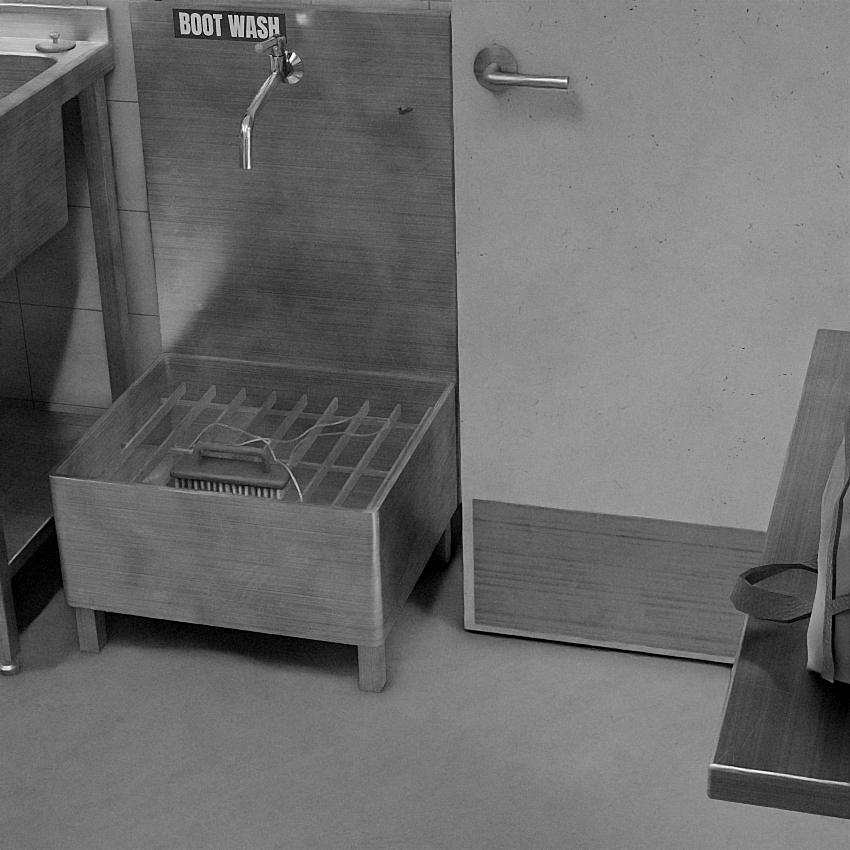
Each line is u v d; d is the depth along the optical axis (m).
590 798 2.920
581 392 3.061
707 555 3.127
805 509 1.220
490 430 3.137
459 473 3.507
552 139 2.887
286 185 3.344
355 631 3.112
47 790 2.975
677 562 3.148
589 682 3.192
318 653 3.292
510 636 3.322
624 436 3.074
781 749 0.998
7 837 2.877
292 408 3.527
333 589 3.087
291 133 3.297
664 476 3.086
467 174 2.950
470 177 2.951
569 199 2.922
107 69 3.339
